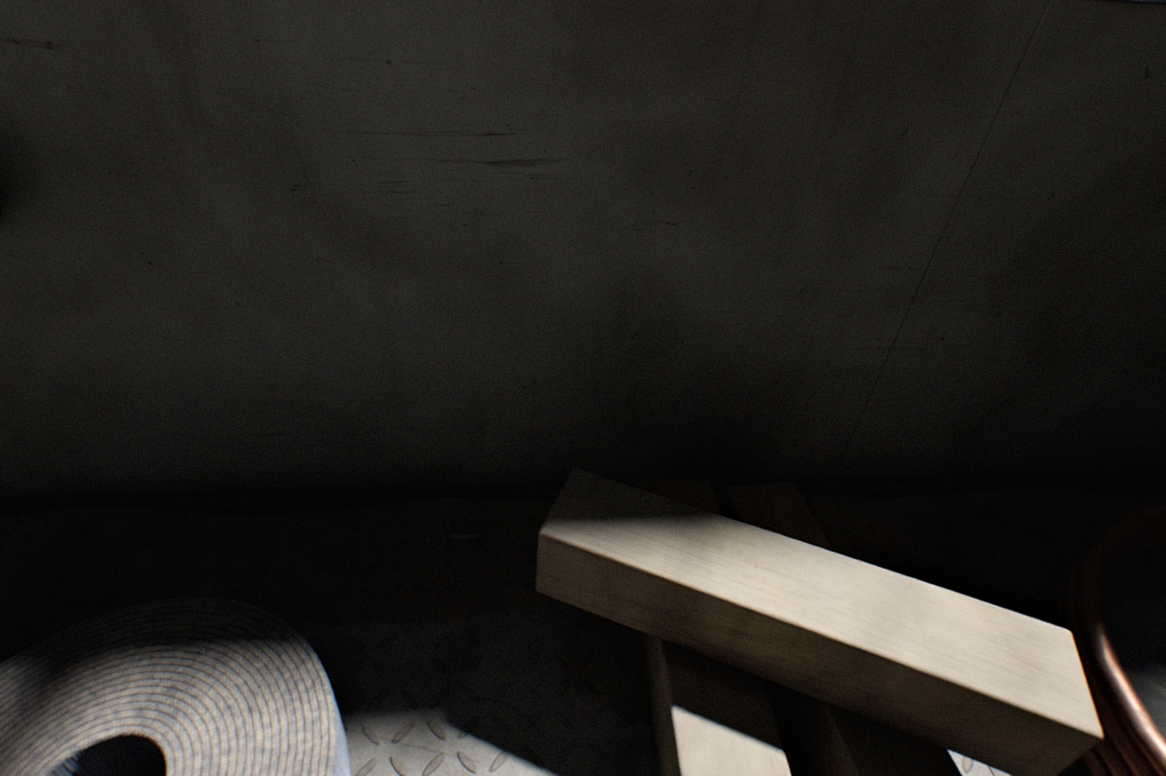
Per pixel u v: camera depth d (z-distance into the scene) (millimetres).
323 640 641
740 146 580
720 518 580
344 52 502
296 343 661
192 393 686
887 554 784
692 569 533
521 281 643
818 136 581
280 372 681
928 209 638
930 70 555
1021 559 795
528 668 635
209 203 564
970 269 687
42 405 677
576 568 560
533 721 594
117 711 503
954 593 534
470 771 557
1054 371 793
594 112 549
